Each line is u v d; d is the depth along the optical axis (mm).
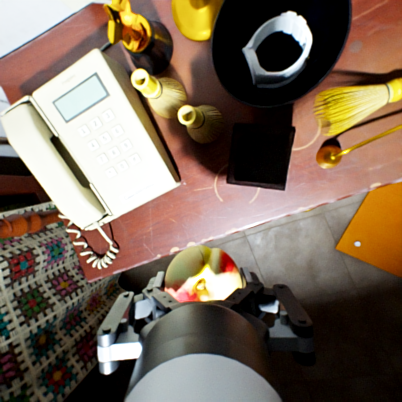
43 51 528
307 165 441
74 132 456
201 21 441
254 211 470
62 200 465
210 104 466
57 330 922
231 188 474
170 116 485
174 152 491
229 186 475
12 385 773
